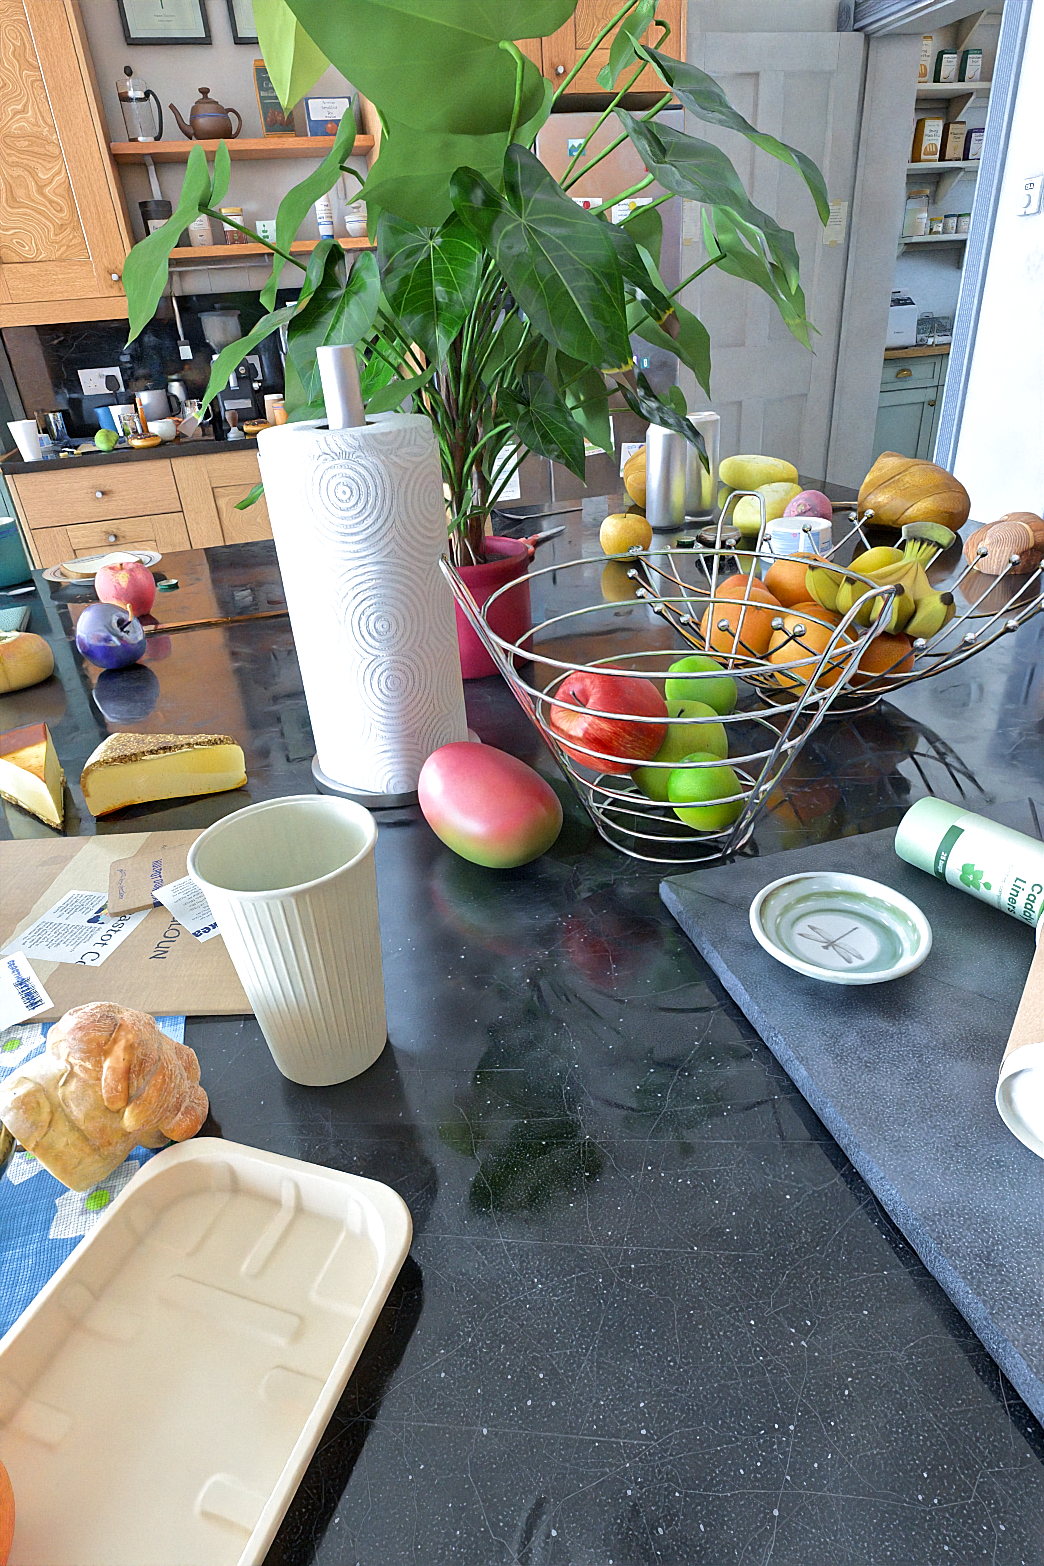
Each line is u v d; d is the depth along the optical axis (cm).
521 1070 46.3
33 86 269.3
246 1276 36.9
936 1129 39.5
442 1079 46.2
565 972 52.8
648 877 60.8
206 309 334.3
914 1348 33.1
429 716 69.2
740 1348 33.5
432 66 51.7
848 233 381.5
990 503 331.2
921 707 81.6
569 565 68.2
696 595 115.7
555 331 57.3
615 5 278.5
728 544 95.3
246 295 336.0
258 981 42.2
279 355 348.2
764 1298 35.1
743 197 55.1
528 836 57.9
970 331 321.6
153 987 53.2
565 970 53.0
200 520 312.2
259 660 104.8
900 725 78.6
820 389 404.9
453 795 60.0
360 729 68.3
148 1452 31.5
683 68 62.1
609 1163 41.0
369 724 67.7
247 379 327.7
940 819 53.8
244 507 85.1
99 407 334.9
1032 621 99.2
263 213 327.5
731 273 84.5
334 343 67.9
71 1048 39.4
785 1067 44.6
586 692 59.1
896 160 373.4
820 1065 43.1
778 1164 40.4
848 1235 37.2
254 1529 29.1
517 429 77.2
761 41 334.8
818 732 78.5
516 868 62.8
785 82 344.7
